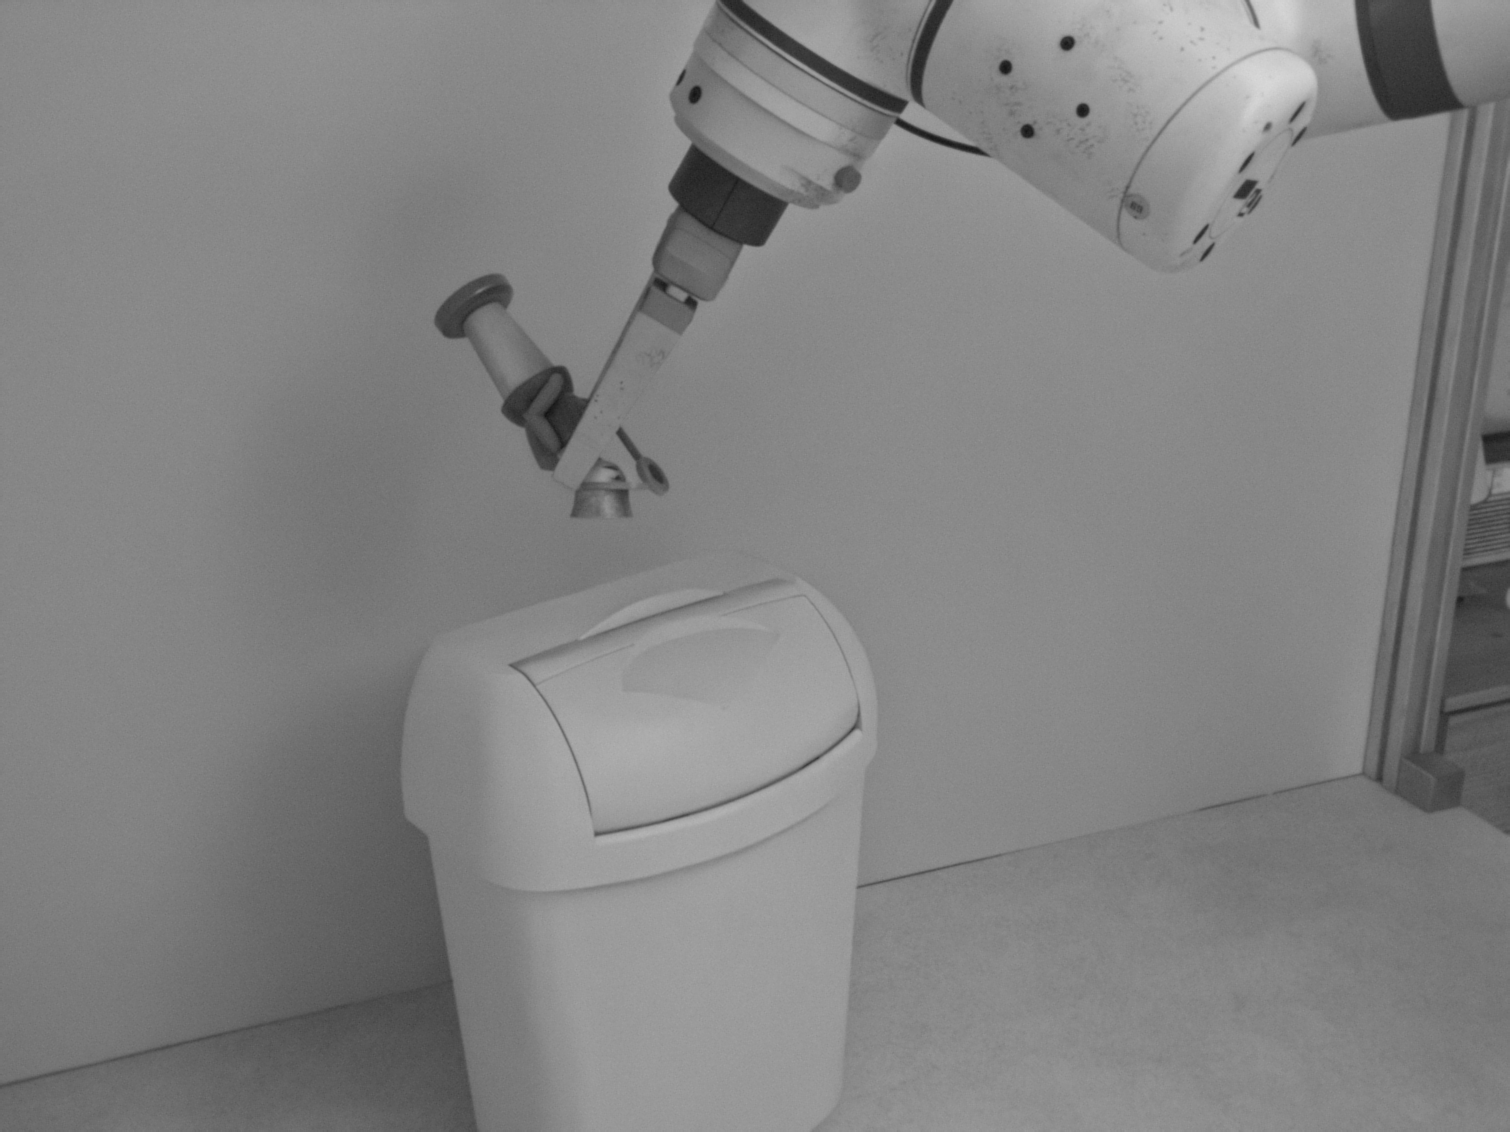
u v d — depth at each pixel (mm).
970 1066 1112
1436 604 1402
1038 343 1211
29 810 1055
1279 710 1423
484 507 1098
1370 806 1430
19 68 914
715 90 722
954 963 1222
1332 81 735
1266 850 1365
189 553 1037
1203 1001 1175
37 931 1084
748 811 888
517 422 826
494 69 1006
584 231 1060
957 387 1199
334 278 1013
